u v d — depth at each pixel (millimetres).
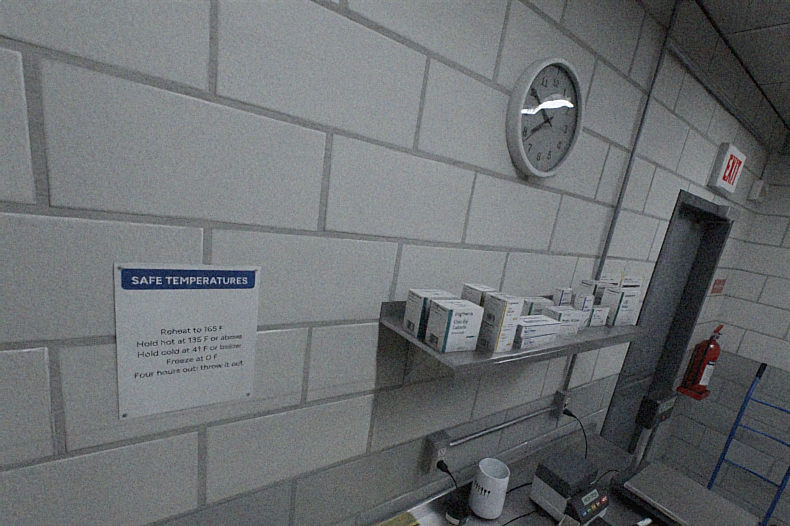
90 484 668
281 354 813
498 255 1144
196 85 590
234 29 598
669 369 2662
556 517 1336
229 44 600
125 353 637
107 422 654
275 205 715
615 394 2057
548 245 1285
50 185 526
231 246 689
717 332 2662
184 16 558
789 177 2550
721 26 1507
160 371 678
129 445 688
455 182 957
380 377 1003
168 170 601
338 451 993
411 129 839
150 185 593
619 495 1535
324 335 862
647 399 1473
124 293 612
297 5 639
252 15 606
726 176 1985
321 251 797
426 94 835
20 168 506
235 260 700
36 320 560
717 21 1479
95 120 534
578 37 1069
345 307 874
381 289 921
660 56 1320
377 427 1052
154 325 651
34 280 546
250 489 866
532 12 944
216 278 687
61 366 594
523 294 1279
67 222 548
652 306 2318
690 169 1790
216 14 580
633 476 1585
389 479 1149
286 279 770
